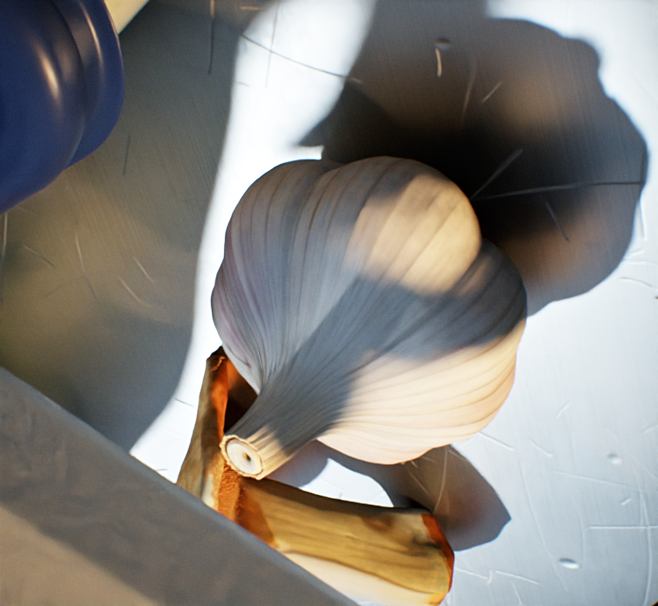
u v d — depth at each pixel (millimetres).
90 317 349
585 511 312
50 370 370
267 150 290
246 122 288
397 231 244
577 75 246
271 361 254
